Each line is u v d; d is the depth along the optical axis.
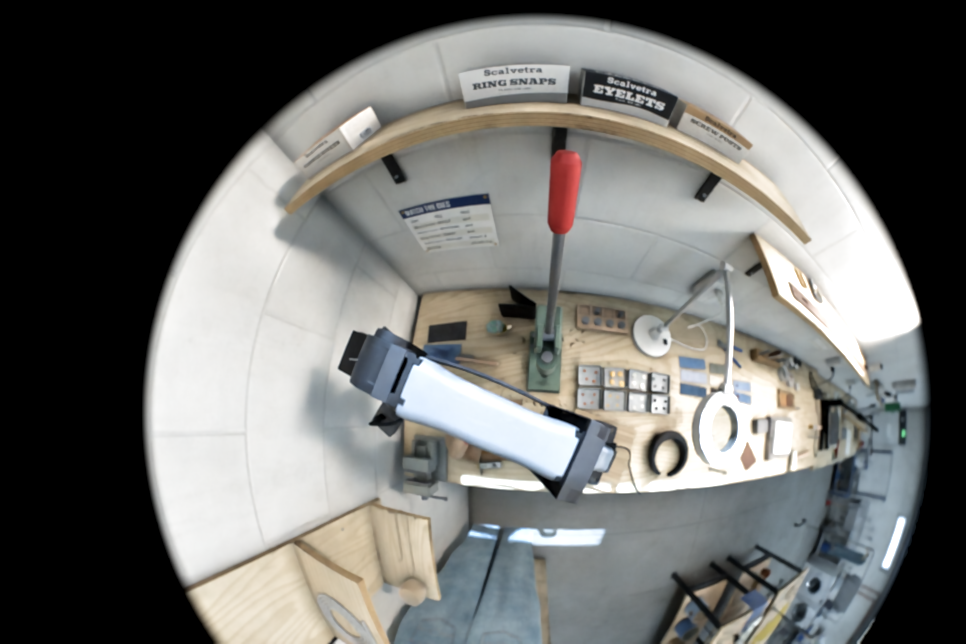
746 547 1.527
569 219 0.183
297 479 0.261
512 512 1.550
